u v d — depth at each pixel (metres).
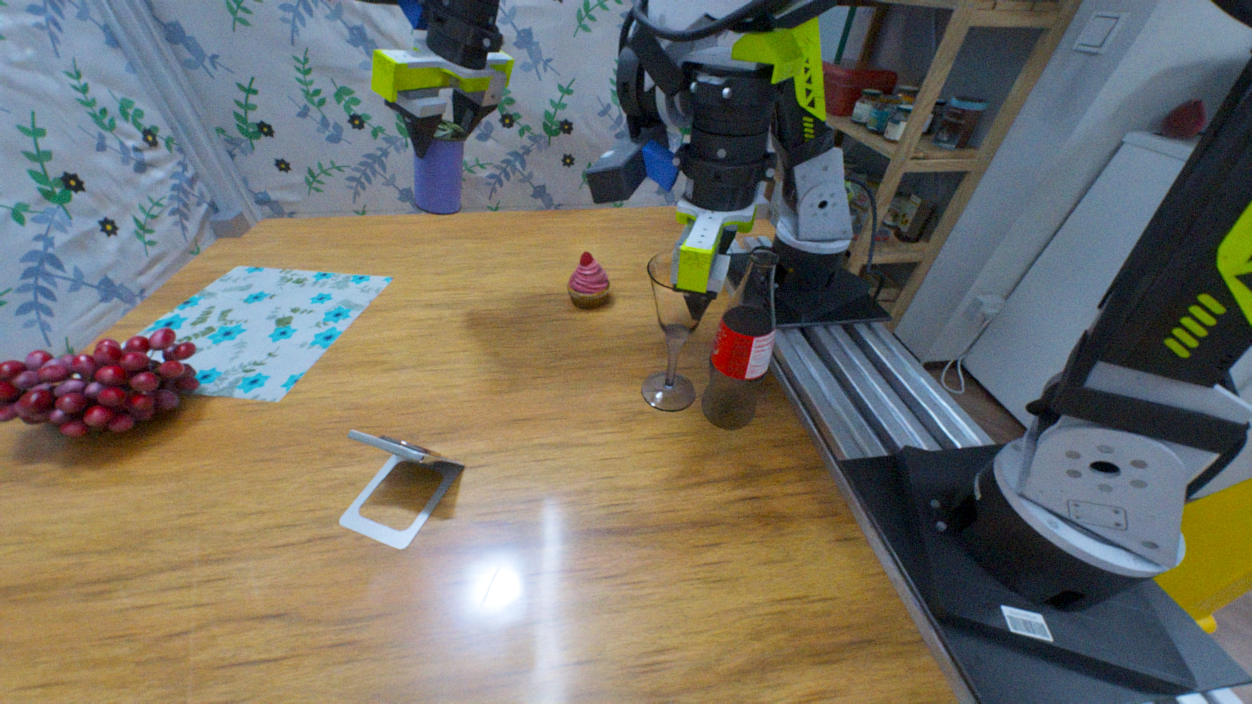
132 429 0.464
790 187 0.540
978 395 1.549
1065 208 1.249
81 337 0.554
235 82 0.703
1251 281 0.181
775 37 0.271
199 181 0.749
